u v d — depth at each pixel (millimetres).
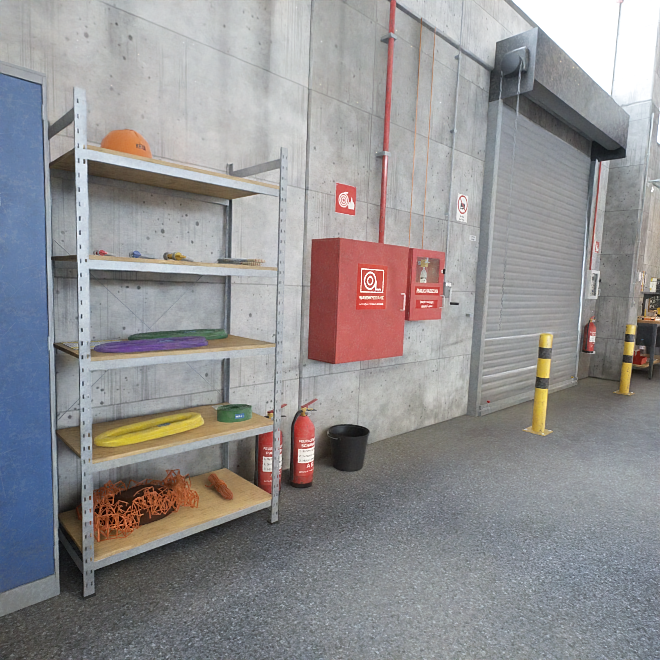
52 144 2037
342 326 3008
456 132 4113
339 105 3147
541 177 5291
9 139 1587
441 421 4454
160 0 2284
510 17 4464
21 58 1930
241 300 2780
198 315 2599
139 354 1886
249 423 2348
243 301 2790
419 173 3816
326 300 3028
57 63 2019
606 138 5725
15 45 1912
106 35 2137
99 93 2143
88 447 1935
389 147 3534
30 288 1674
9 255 1621
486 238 4506
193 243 2534
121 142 1895
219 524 2235
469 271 4505
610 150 6141
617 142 5761
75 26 2050
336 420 3450
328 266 3000
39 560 1788
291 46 2834
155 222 2381
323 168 3109
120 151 1892
